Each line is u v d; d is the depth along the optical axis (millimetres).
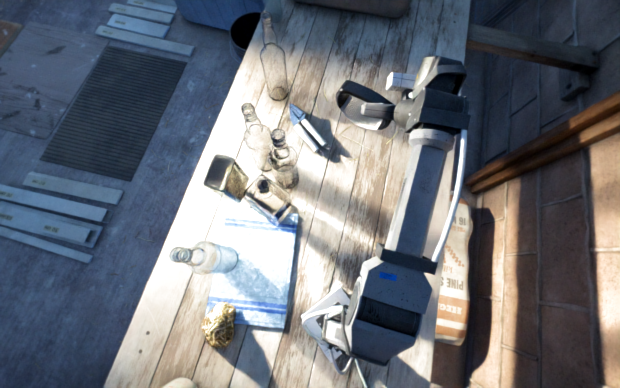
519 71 1550
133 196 1605
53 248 1488
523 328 1083
